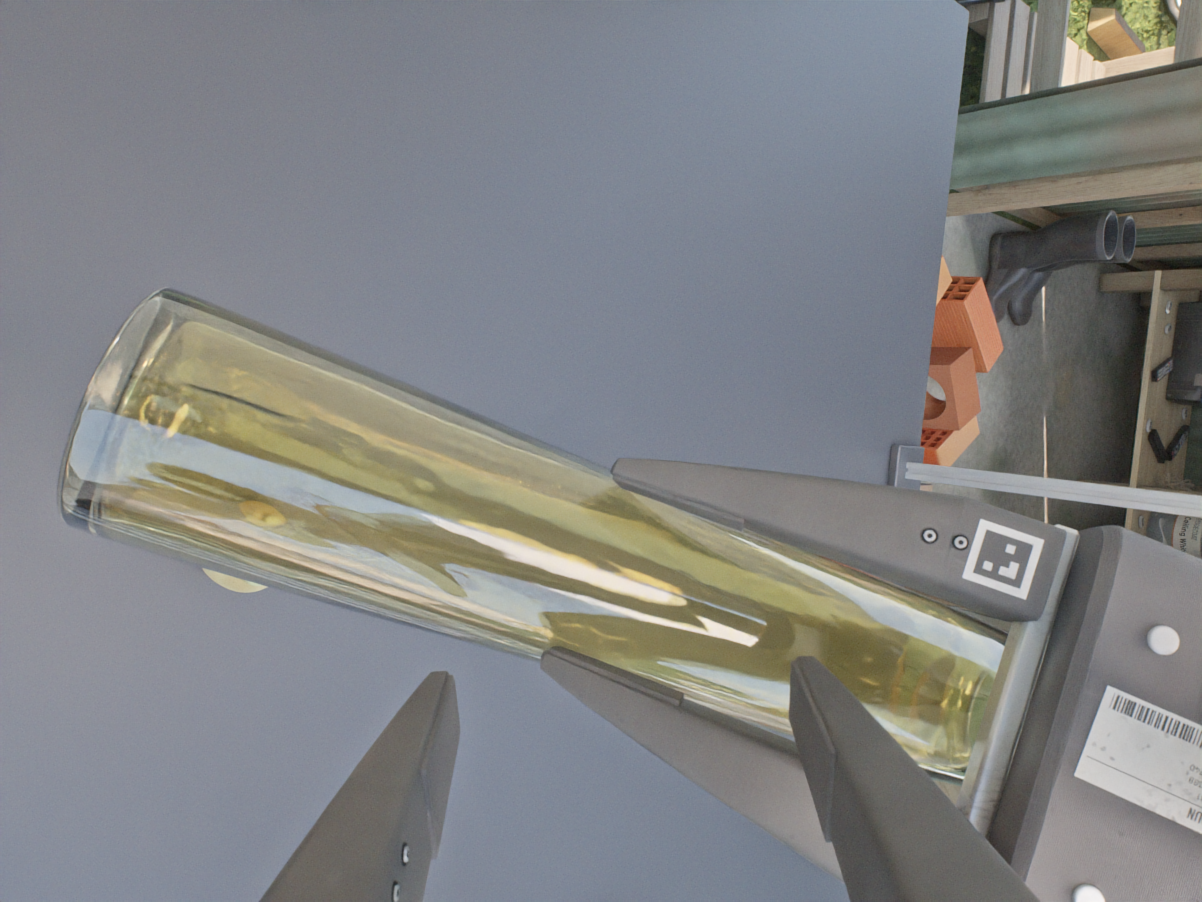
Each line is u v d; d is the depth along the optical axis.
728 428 0.876
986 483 1.005
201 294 0.543
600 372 0.760
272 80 0.557
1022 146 1.975
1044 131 1.952
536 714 0.752
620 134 0.747
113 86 0.501
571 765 0.784
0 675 0.494
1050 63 2.386
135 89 0.508
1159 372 3.351
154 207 0.521
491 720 0.721
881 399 1.051
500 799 0.736
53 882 0.523
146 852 0.555
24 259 0.482
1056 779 0.175
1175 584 0.178
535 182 0.696
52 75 0.482
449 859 0.708
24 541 0.495
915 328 1.085
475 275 0.668
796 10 0.879
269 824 0.606
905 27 1.005
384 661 0.651
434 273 0.646
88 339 0.506
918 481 1.104
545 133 0.697
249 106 0.550
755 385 0.897
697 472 0.208
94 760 0.530
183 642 0.557
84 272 0.501
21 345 0.485
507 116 0.673
